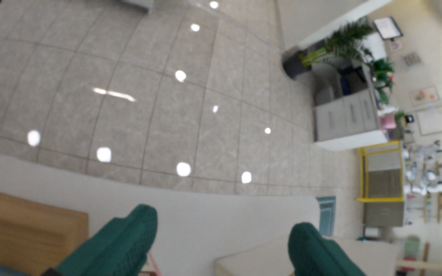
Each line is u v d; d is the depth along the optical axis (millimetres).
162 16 1033
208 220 236
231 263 215
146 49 945
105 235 55
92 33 744
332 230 1807
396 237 2107
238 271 190
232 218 258
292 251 93
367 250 175
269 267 195
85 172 676
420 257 1528
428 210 1700
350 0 962
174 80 1027
